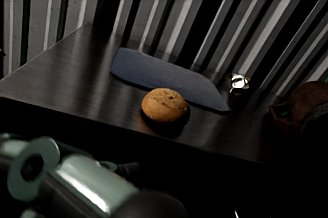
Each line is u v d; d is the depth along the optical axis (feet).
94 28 1.855
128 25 2.046
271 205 1.194
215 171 1.003
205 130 1.079
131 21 2.035
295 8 2.046
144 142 0.872
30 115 0.759
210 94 1.530
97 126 0.810
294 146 1.373
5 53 2.090
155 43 2.165
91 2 1.863
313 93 1.333
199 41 2.193
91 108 0.857
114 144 0.863
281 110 1.716
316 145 1.242
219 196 1.108
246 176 1.043
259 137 1.273
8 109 0.739
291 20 2.164
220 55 2.293
